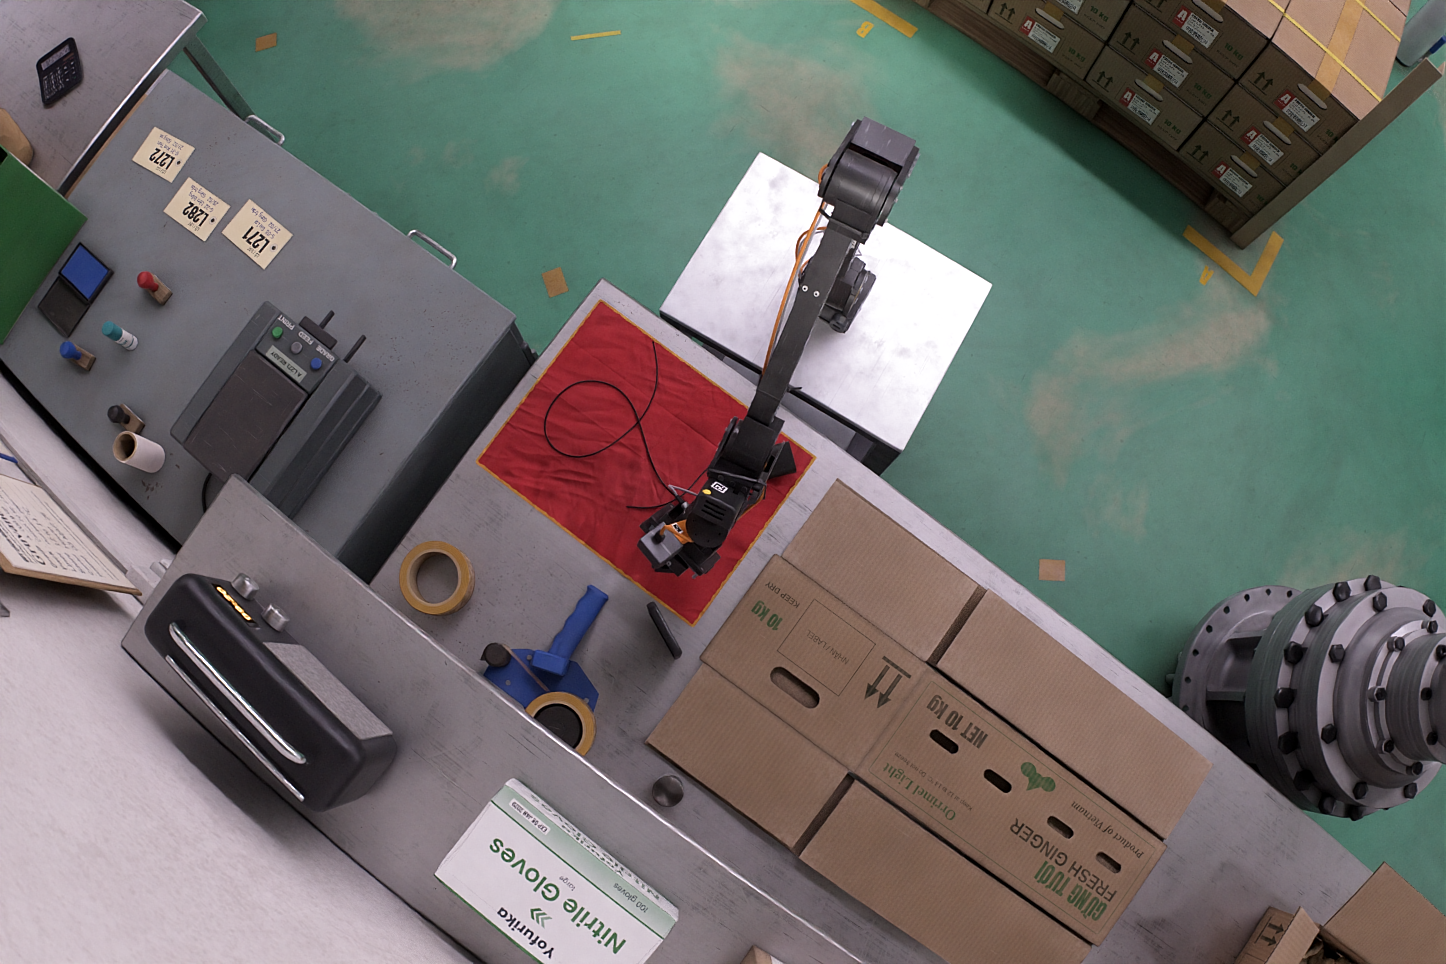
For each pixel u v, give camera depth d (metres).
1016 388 2.563
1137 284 2.600
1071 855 1.571
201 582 0.980
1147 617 2.489
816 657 1.619
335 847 1.084
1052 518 2.521
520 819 1.026
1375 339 2.587
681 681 1.633
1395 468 2.538
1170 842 1.594
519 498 1.669
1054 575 2.503
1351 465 2.539
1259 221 2.459
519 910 1.014
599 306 1.708
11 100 1.784
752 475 1.479
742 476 1.440
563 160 2.642
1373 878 1.333
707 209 2.623
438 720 1.103
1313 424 2.553
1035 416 2.554
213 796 0.961
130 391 1.695
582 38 2.689
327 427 1.567
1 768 0.669
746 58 2.681
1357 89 1.885
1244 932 1.571
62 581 1.030
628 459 1.676
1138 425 2.551
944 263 1.766
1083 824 1.578
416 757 1.098
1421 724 1.415
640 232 2.615
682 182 2.632
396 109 2.666
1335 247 2.622
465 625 1.644
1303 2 1.914
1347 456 2.542
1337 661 1.637
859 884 1.569
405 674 1.109
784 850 1.599
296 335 1.545
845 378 1.739
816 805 1.585
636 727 1.624
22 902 0.548
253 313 1.711
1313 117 1.991
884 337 1.748
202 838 0.860
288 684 0.959
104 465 1.678
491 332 1.704
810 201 1.780
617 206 2.624
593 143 2.648
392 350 1.701
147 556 1.539
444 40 2.693
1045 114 2.663
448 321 1.707
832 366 1.742
